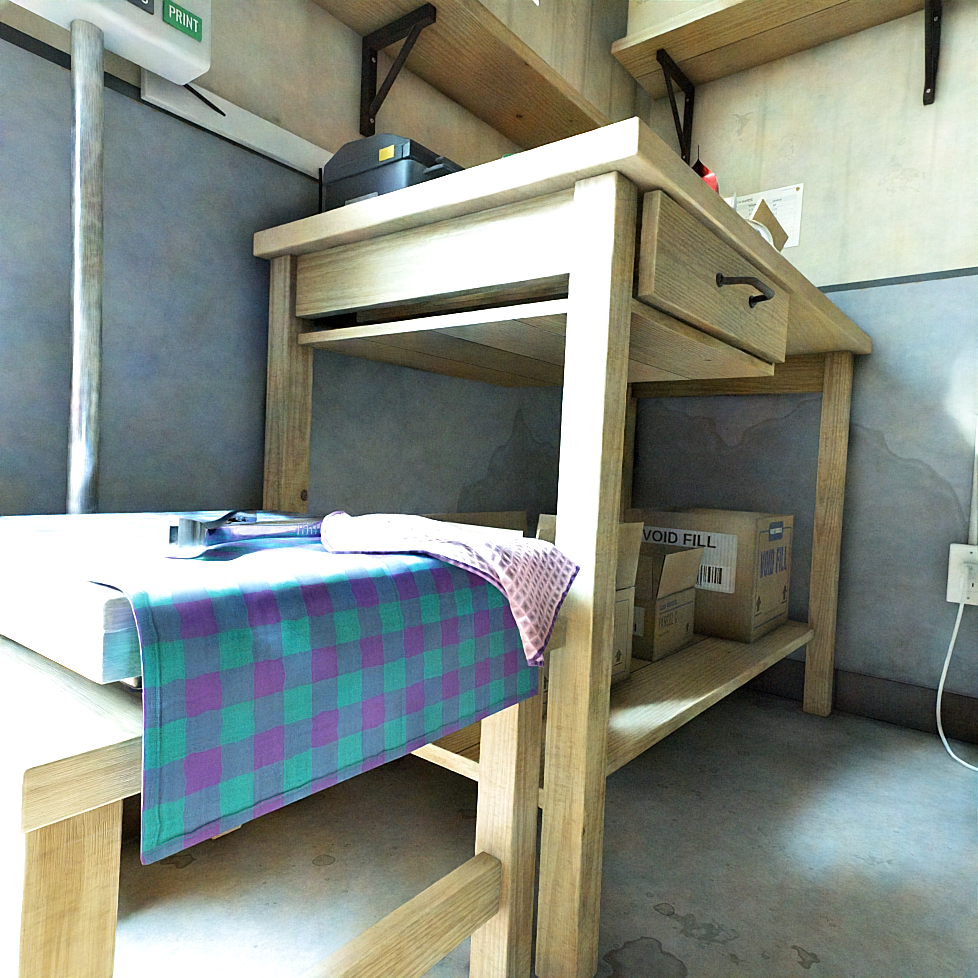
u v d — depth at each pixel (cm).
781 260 102.1
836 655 165.0
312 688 40.4
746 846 102.1
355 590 44.0
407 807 108.0
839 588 164.5
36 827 31.5
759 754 135.8
